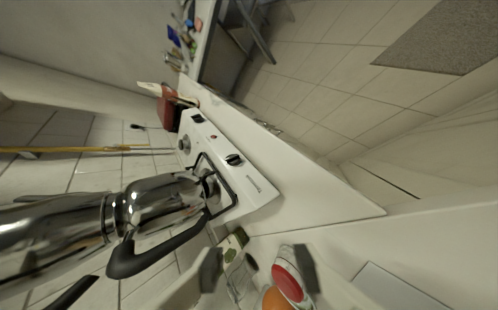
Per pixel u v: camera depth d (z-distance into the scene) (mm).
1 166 279
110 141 489
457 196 102
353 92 715
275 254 246
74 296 92
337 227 158
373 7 622
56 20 629
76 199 132
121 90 966
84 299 196
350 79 718
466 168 163
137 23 766
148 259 106
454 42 476
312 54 851
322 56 809
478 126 244
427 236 106
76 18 651
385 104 629
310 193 179
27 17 587
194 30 714
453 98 493
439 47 500
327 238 168
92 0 633
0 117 367
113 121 601
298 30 902
